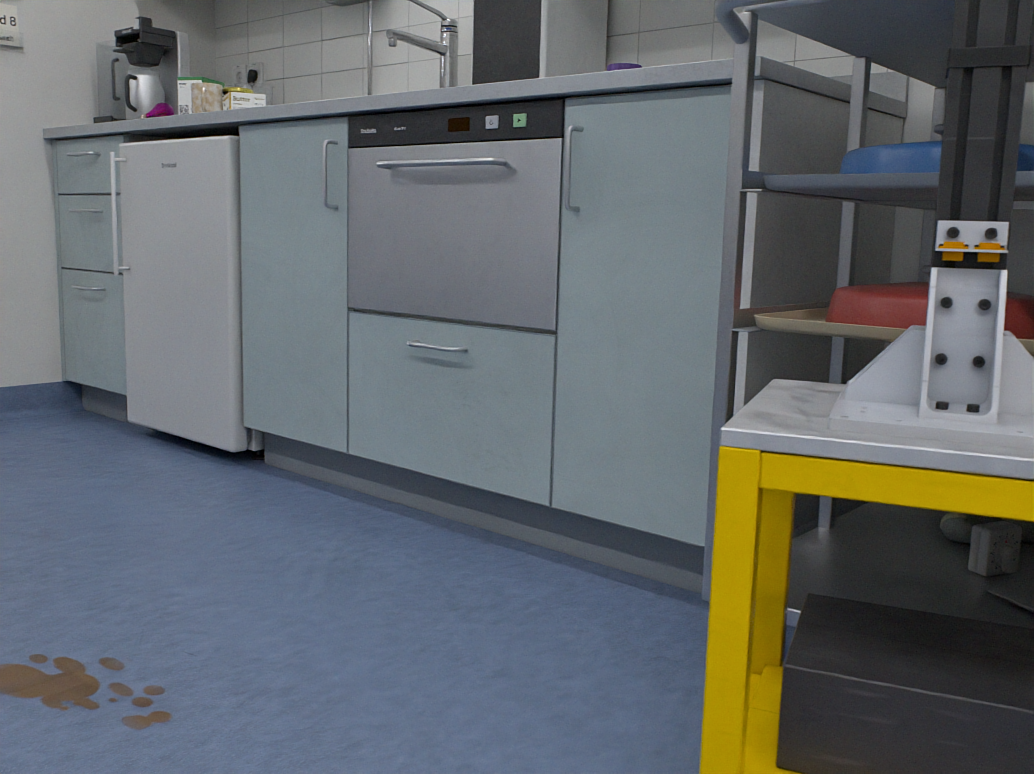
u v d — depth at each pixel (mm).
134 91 2960
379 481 2290
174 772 1132
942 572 1426
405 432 2119
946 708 833
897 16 1238
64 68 3083
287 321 2359
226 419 2527
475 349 1958
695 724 1277
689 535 1669
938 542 1568
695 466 1649
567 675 1408
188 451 2706
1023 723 811
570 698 1339
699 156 1588
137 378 2811
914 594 1334
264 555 1879
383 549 1933
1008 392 860
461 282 1962
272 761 1161
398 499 2252
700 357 1622
